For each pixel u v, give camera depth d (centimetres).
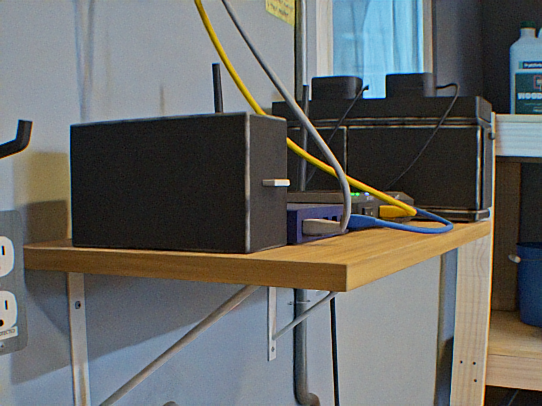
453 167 80.2
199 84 77.2
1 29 51.0
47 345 59.5
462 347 186.7
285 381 104.0
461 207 80.6
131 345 70.3
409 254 53.9
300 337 104.7
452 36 188.2
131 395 70.9
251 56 87.1
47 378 59.8
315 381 114.5
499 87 231.2
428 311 179.7
